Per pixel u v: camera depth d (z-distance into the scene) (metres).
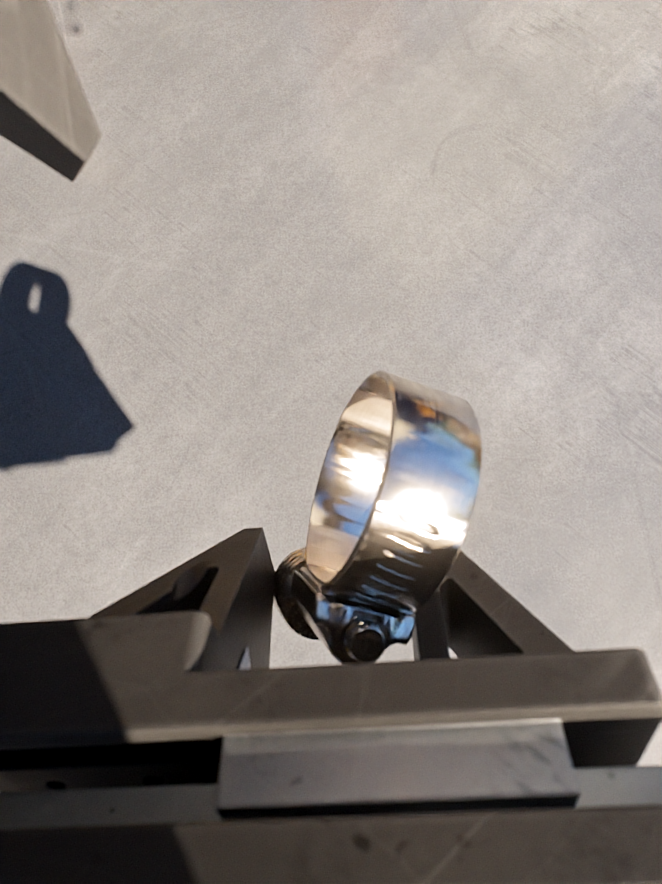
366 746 0.073
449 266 0.340
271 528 0.319
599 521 0.308
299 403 0.331
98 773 0.084
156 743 0.084
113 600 0.317
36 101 0.073
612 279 0.332
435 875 0.061
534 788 0.068
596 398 0.320
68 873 0.064
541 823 0.063
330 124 0.363
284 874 0.062
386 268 0.343
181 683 0.079
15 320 0.353
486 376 0.327
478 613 0.112
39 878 0.064
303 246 0.349
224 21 0.383
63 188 0.367
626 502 0.309
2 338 0.351
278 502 0.321
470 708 0.072
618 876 0.059
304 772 0.071
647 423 0.316
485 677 0.075
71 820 0.076
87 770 0.083
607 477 0.312
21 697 0.080
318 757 0.073
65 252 0.359
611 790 0.072
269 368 0.336
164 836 0.066
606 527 0.307
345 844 0.064
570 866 0.060
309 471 0.323
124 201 0.363
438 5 0.374
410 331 0.335
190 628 0.084
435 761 0.071
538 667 0.075
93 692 0.079
